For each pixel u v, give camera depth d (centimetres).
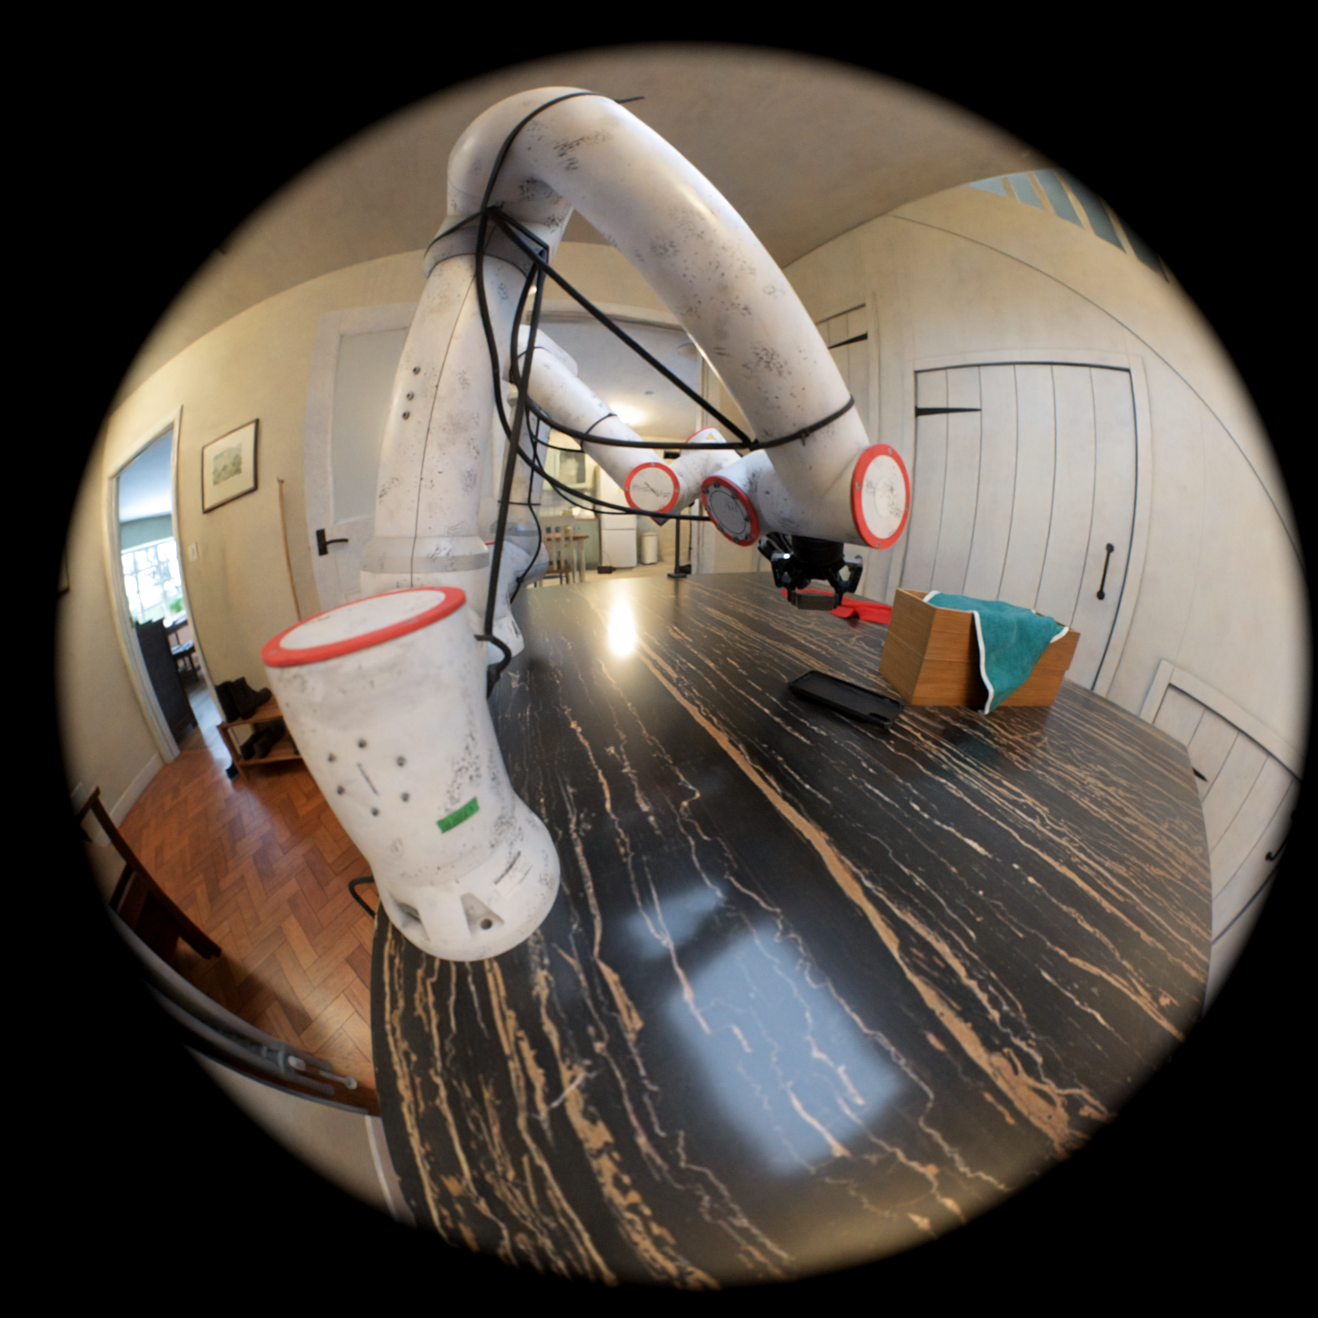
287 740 109.7
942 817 28.0
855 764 36.6
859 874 23.6
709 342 16.1
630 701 48.9
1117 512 41.0
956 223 32.7
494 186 6.8
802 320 14.2
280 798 89.7
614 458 45.1
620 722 44.0
